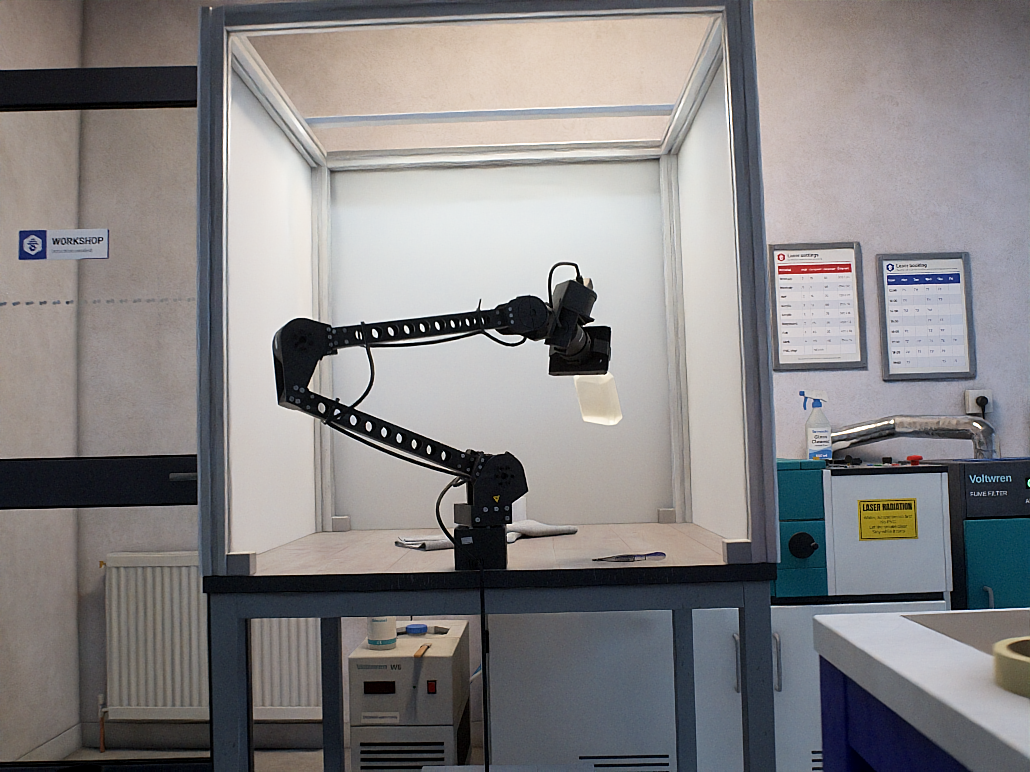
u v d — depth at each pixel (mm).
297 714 3267
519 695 2475
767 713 1465
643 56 3465
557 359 1705
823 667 919
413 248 2367
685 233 2240
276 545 1935
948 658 736
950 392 3333
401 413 2341
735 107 1520
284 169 2085
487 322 1579
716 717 2448
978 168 3381
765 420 1485
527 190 2369
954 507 2675
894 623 885
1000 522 2604
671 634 2468
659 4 1535
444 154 2349
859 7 3440
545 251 2357
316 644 3284
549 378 2336
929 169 3389
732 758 2439
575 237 2357
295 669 3281
